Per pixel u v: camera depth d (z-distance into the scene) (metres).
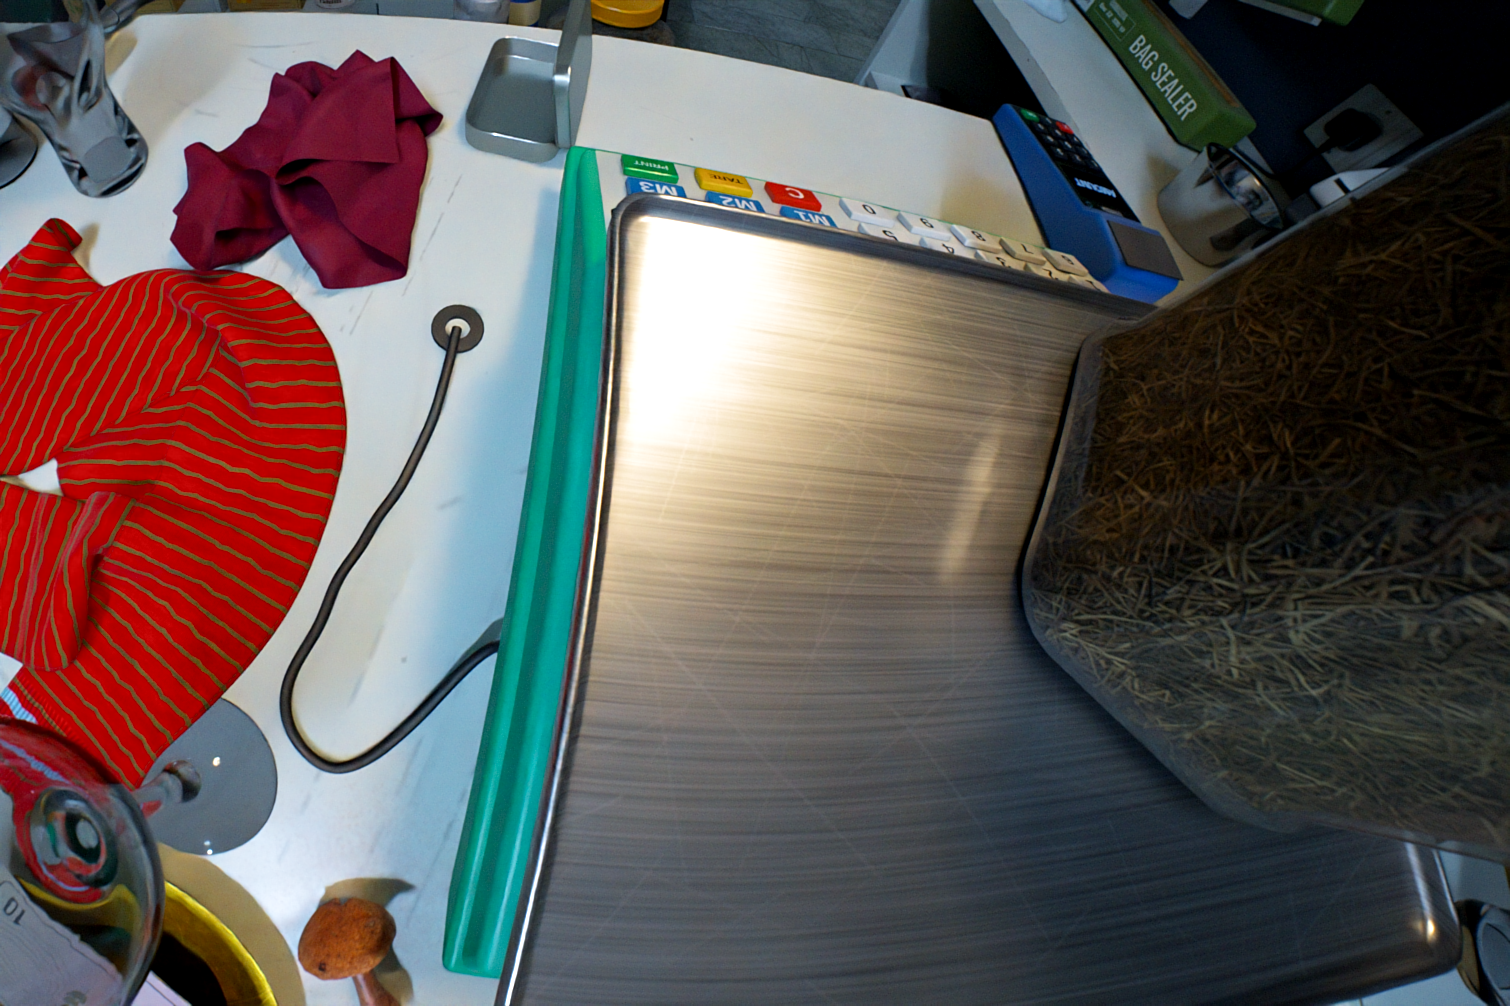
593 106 0.364
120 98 0.390
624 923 0.087
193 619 0.222
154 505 0.231
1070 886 0.070
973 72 0.701
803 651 0.115
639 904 0.089
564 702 0.110
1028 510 0.123
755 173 0.334
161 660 0.211
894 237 0.231
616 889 0.091
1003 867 0.077
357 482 0.254
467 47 0.397
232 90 0.385
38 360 0.279
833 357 0.153
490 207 0.326
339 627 0.223
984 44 0.655
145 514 0.225
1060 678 0.098
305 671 0.213
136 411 0.268
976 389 0.144
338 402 0.269
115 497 0.228
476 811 0.150
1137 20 0.387
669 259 0.172
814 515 0.131
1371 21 0.227
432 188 0.334
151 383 0.274
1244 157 0.347
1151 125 0.371
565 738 0.105
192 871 0.169
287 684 0.207
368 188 0.310
